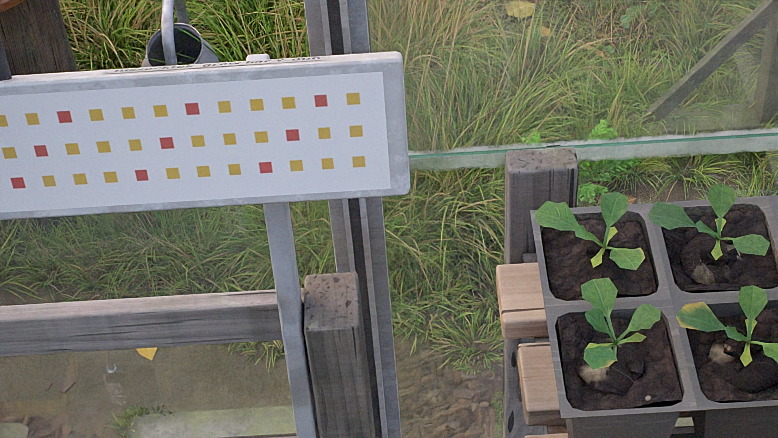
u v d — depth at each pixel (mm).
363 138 666
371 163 676
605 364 627
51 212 690
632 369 654
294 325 780
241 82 644
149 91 646
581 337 671
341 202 870
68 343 818
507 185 762
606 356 634
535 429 926
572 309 680
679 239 718
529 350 725
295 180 681
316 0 756
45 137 661
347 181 682
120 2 2907
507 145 849
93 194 683
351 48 780
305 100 651
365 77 644
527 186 760
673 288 686
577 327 672
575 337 670
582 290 664
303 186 683
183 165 673
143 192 683
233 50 2780
